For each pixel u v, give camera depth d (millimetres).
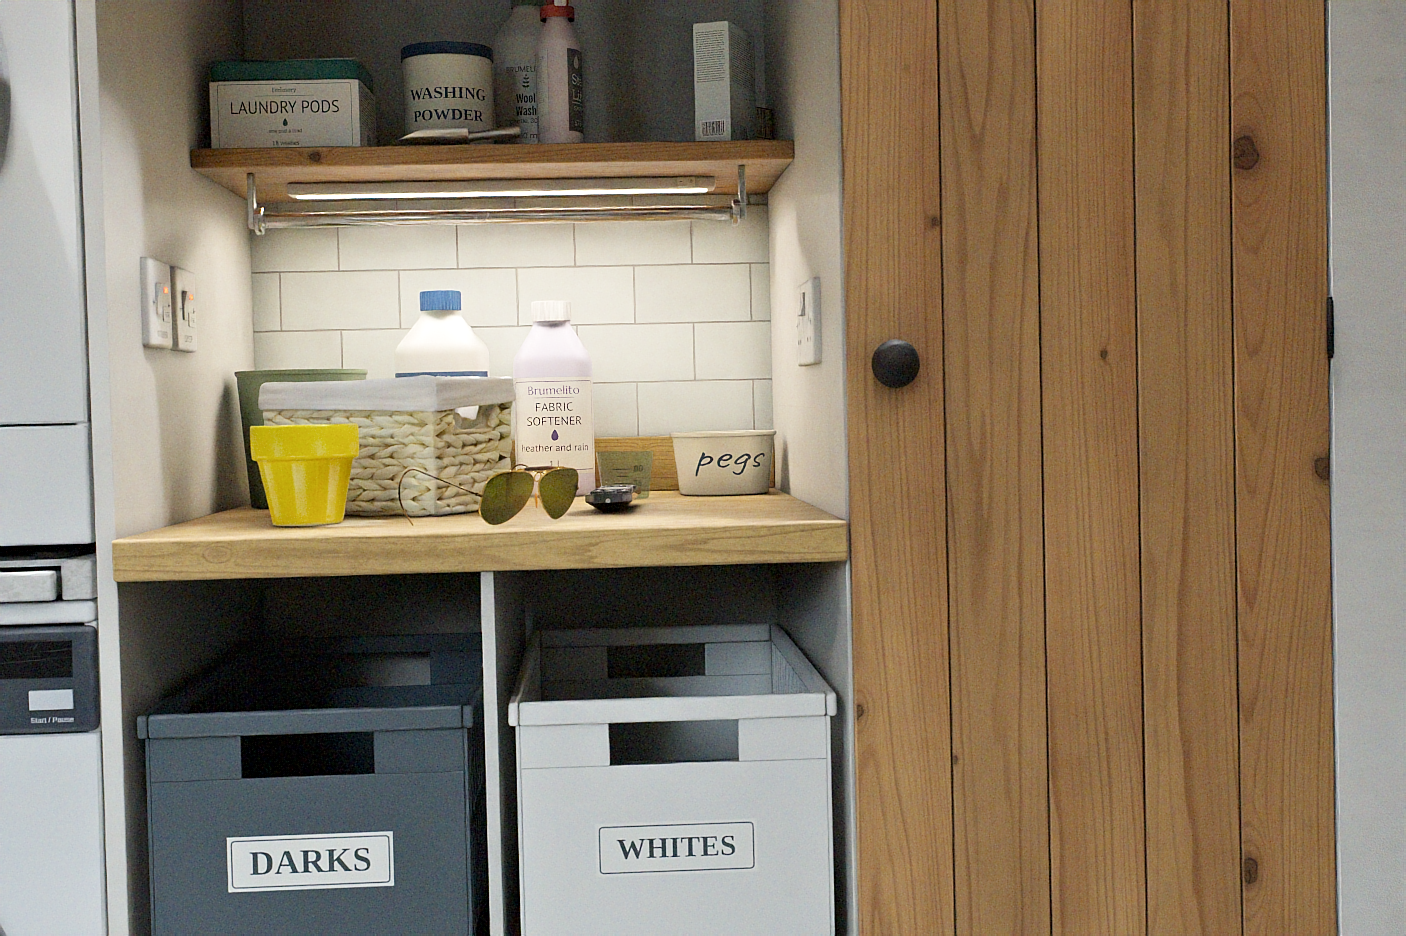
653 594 2322
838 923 1775
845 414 1644
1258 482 1646
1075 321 1633
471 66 2049
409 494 1842
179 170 1898
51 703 1666
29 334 1657
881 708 1635
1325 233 1642
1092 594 1642
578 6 2293
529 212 2008
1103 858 1650
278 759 2174
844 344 1642
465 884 1653
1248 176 1637
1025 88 1624
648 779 1659
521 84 2182
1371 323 1646
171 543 1598
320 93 1983
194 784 1638
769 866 1668
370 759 2180
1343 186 1641
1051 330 1632
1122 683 1646
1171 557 1644
